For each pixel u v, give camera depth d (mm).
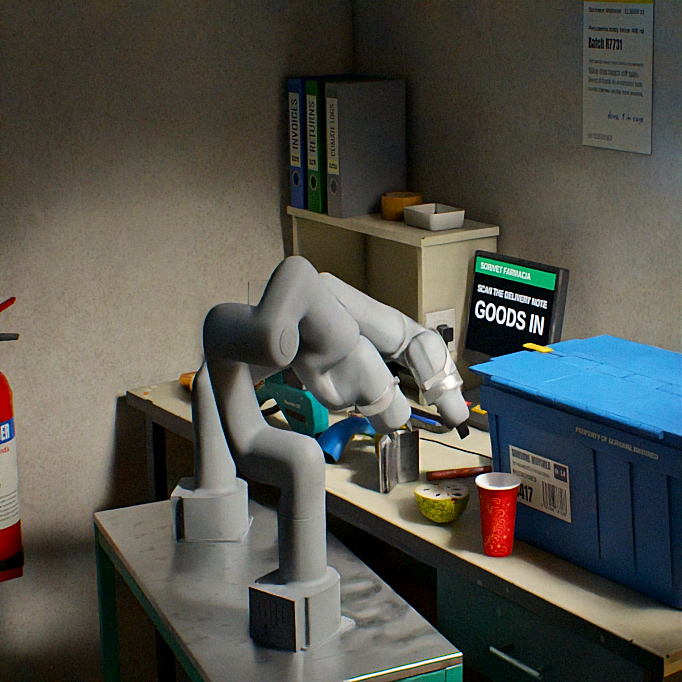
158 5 3543
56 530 3564
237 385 2472
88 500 3606
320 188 3664
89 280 3529
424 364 2833
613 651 2307
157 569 2779
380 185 3679
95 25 3451
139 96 3544
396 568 3805
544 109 3344
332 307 2457
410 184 3776
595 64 3194
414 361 2837
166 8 3557
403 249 3801
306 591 2468
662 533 2364
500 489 2546
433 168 3692
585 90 3227
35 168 3407
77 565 3612
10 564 3322
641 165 3126
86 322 3539
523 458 2591
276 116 3789
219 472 2908
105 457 3619
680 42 2999
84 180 3486
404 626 2541
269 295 2379
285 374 3242
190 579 2734
